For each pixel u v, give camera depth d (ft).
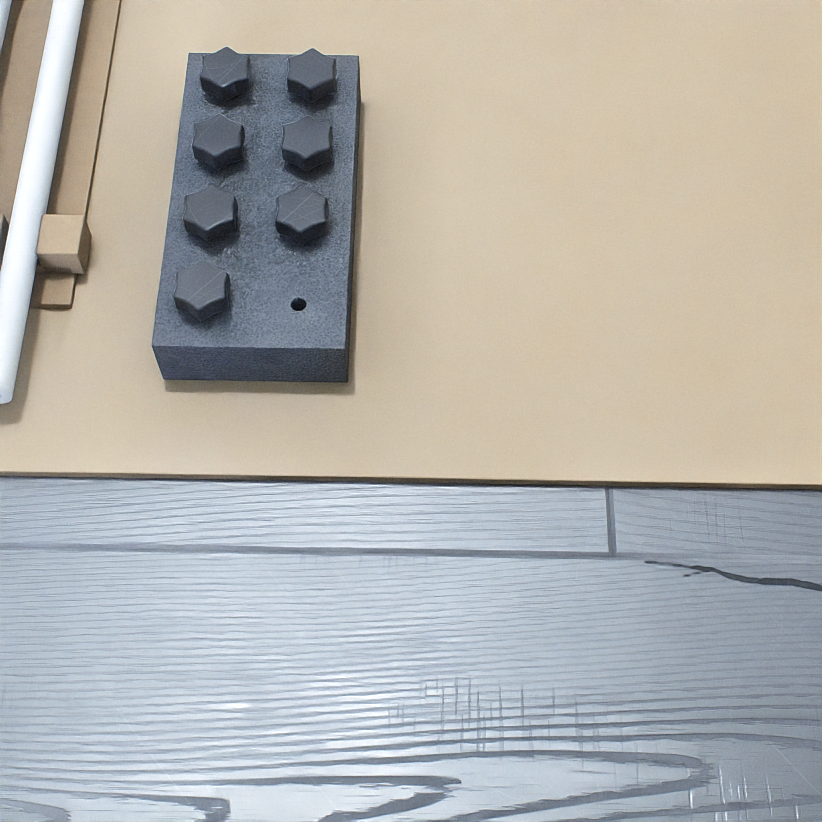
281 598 1.897
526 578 1.914
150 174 2.236
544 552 1.935
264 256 2.027
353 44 2.378
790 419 2.018
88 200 2.201
